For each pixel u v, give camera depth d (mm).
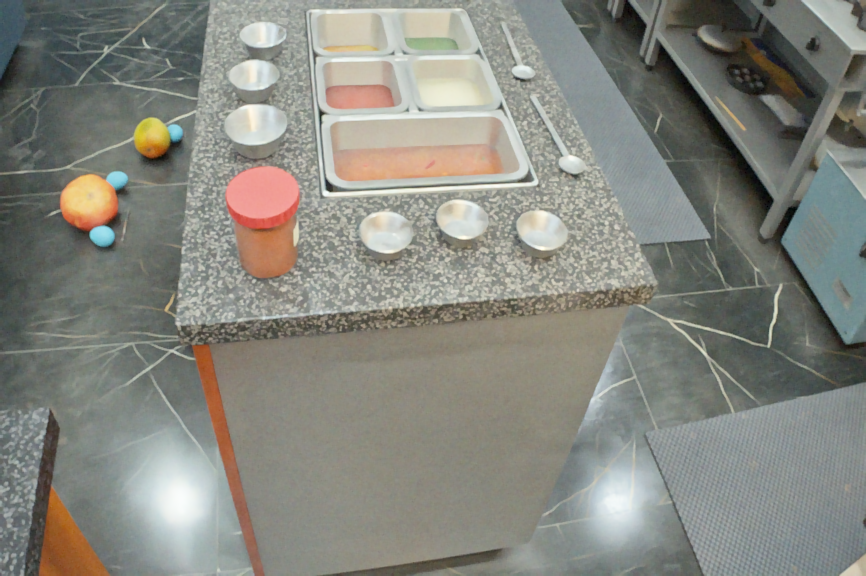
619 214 1045
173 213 2246
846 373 2077
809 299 2283
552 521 1673
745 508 1729
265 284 883
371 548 1389
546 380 1082
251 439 1038
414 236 968
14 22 2643
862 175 2051
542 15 3431
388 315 888
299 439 1062
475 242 972
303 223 963
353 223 973
